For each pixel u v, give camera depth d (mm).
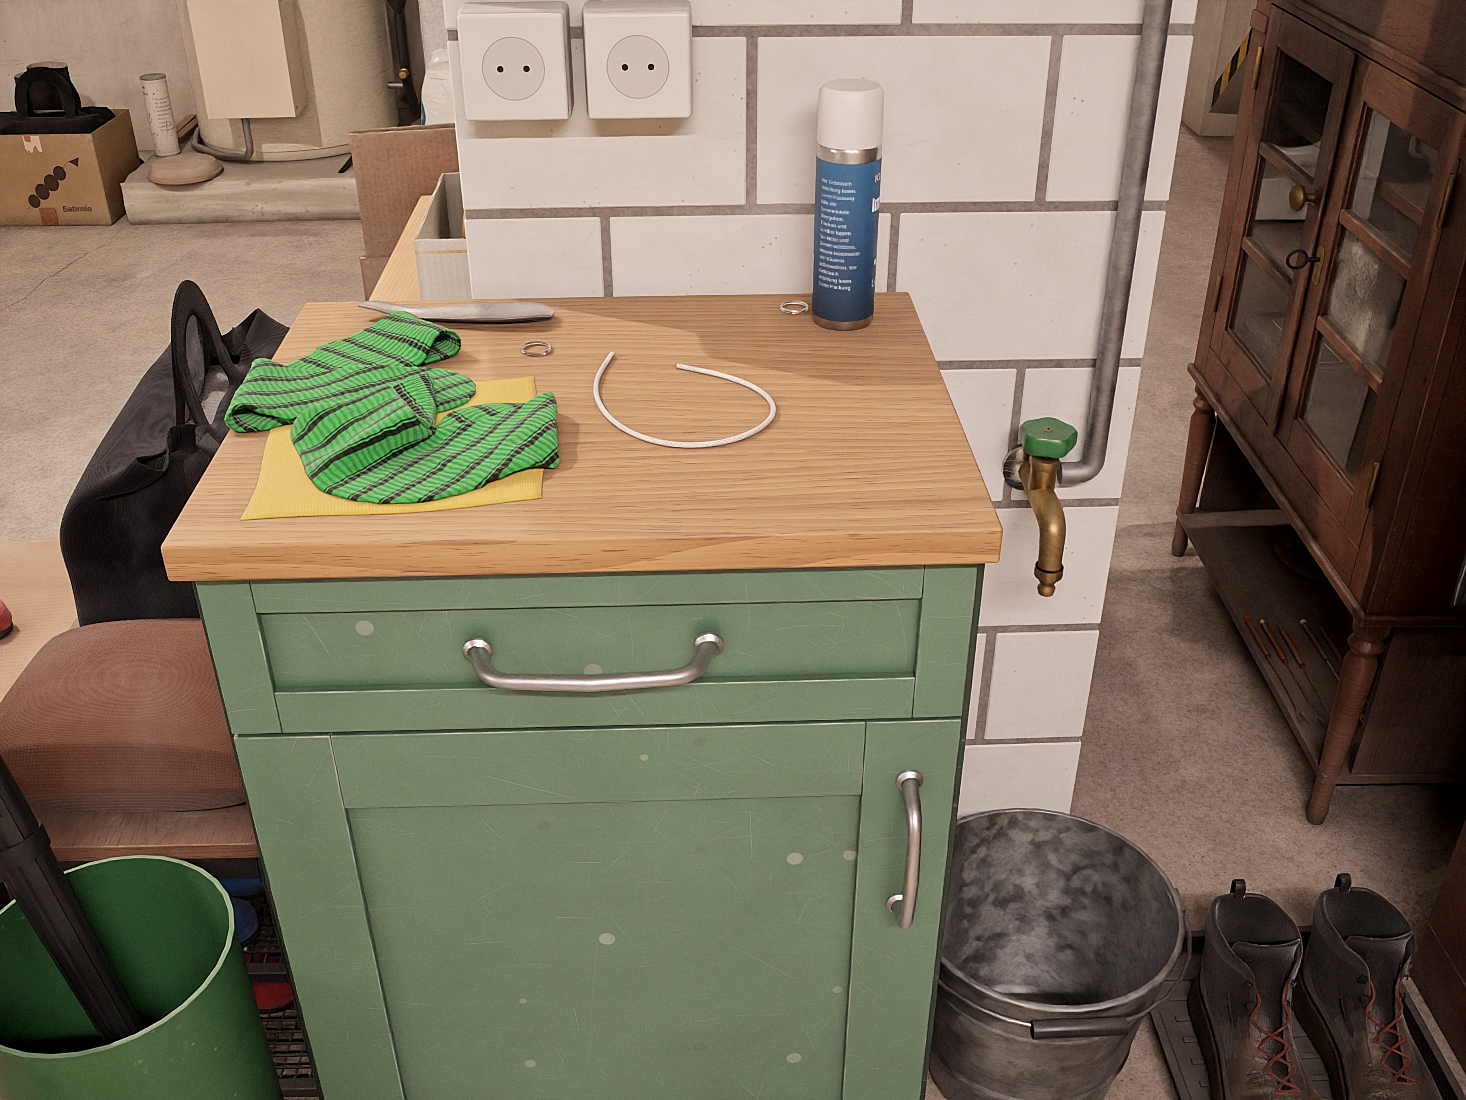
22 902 1121
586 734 1005
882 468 975
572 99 1151
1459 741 1807
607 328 1190
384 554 896
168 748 1243
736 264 1256
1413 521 1615
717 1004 1172
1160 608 2332
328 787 1022
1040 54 1171
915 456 990
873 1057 1204
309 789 1022
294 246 3876
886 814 1057
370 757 1009
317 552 894
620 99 1127
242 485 955
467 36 1097
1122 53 1172
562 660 980
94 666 1298
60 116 4109
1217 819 1893
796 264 1258
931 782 1042
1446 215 1485
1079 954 1584
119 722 1249
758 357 1137
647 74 1117
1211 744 2029
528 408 1019
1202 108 4816
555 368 1120
